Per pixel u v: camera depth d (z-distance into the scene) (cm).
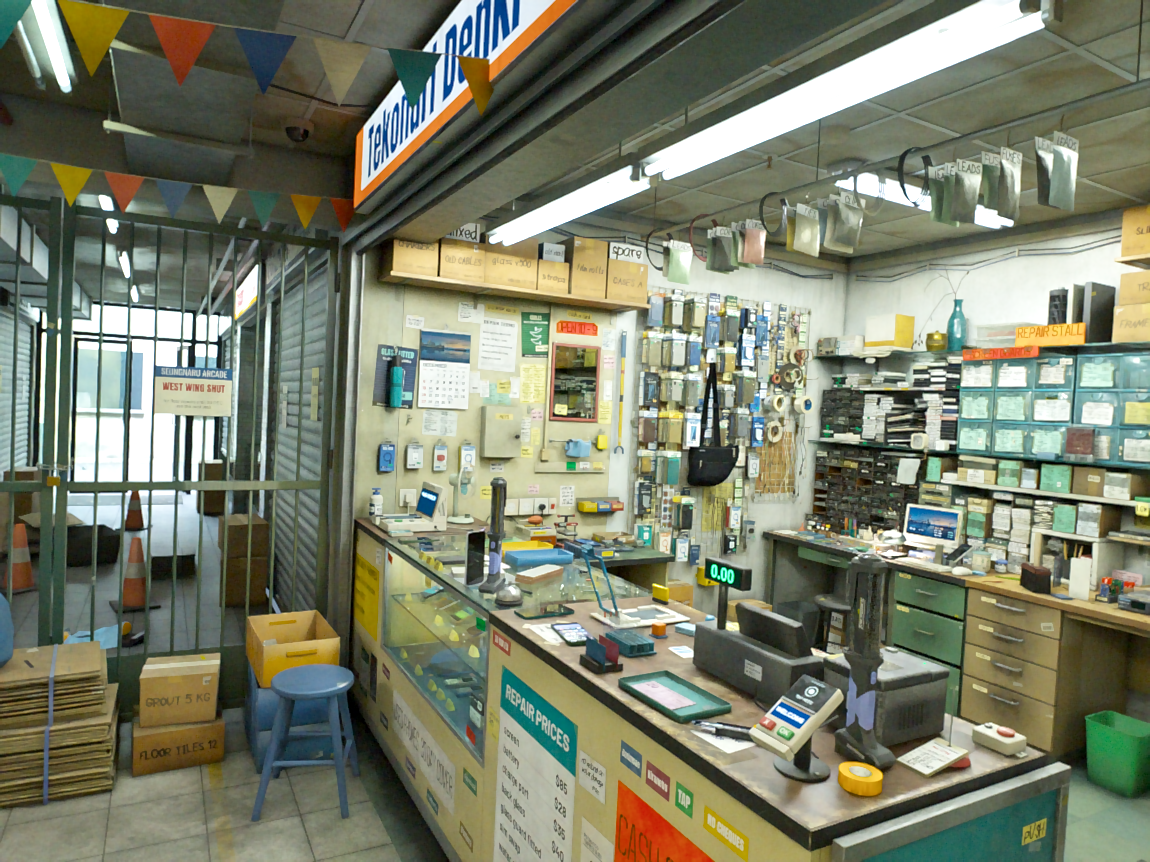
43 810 259.2
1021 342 376.1
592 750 158.5
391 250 343.7
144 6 169.2
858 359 478.8
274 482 344.3
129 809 263.0
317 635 339.5
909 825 111.2
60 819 254.5
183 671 300.0
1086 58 219.1
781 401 473.7
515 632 192.6
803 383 493.5
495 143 197.8
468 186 252.2
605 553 367.0
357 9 213.1
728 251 317.6
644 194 383.8
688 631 194.5
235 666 340.9
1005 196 209.7
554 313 405.4
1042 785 128.2
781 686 146.8
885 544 429.5
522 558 267.8
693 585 434.8
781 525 493.1
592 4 137.9
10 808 259.2
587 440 419.1
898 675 133.4
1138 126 266.1
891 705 131.8
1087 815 290.4
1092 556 353.1
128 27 179.6
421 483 374.3
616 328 424.7
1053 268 391.8
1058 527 360.9
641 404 429.2
